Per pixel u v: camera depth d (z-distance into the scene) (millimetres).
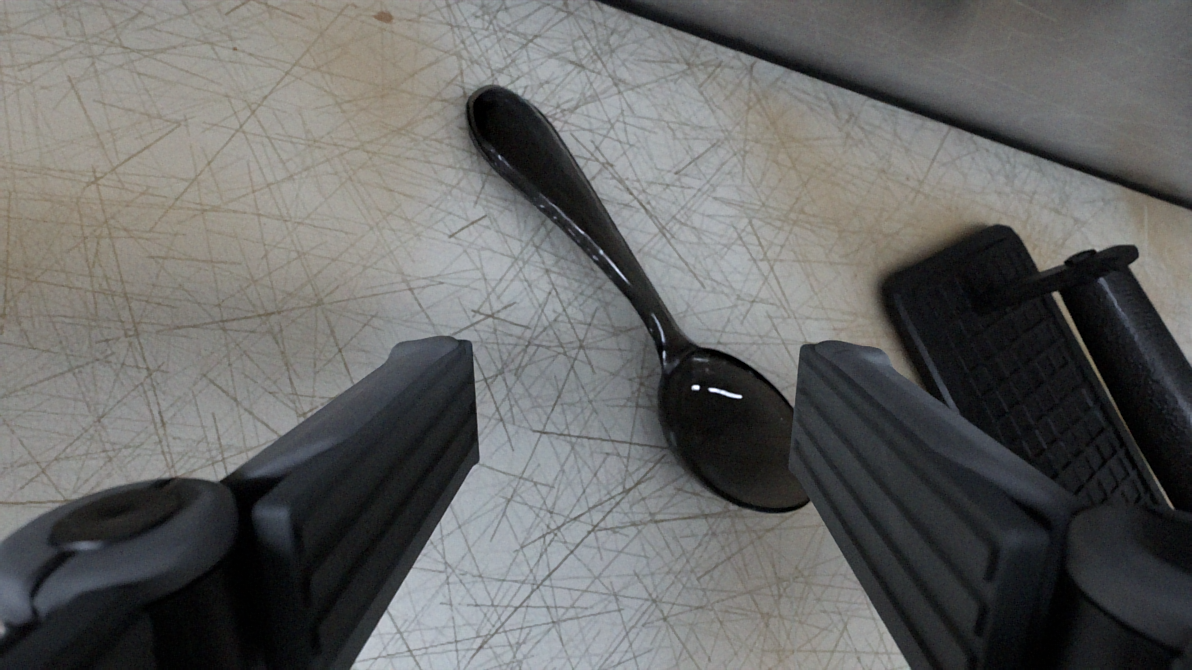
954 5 260
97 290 157
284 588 56
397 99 205
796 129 280
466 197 205
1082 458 280
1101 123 335
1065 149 358
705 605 199
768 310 244
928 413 71
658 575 196
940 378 257
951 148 325
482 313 196
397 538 76
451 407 97
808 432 100
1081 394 293
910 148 311
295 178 185
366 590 69
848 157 290
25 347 148
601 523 193
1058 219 347
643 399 211
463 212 204
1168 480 237
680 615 195
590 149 231
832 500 89
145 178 169
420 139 205
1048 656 51
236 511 54
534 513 186
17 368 147
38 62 166
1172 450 231
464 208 204
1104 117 330
